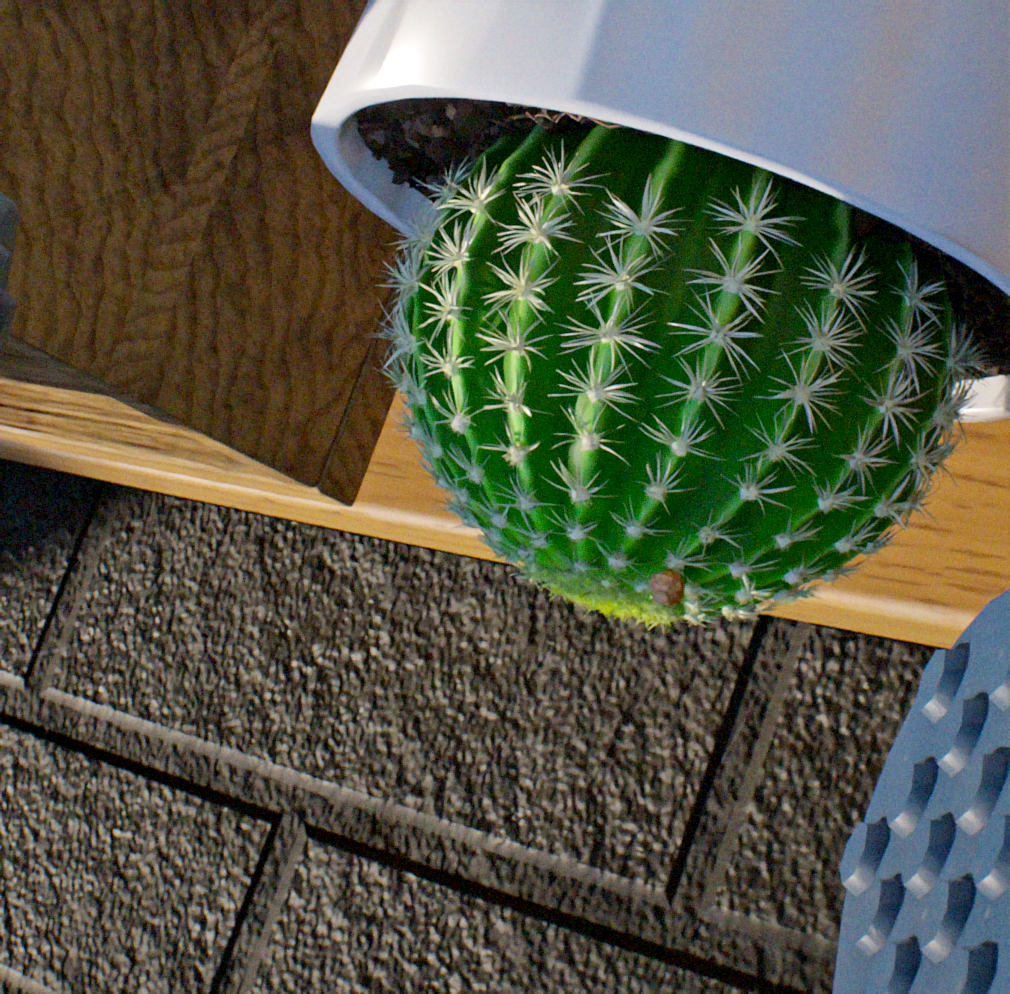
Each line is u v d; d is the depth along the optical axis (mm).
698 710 424
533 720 450
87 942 510
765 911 395
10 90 340
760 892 398
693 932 403
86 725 544
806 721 407
